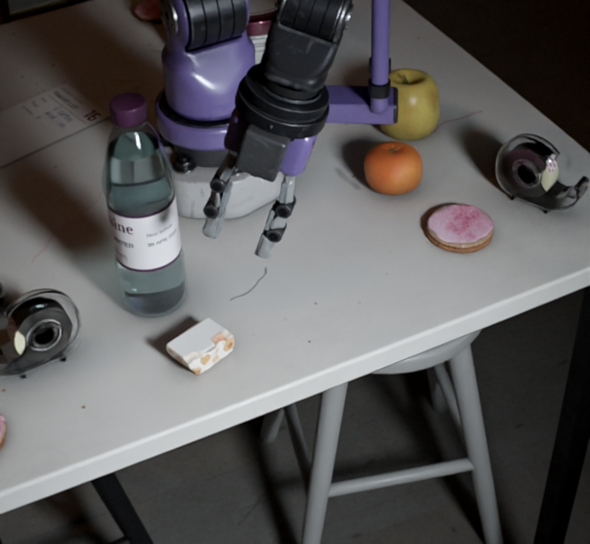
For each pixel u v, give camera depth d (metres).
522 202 1.157
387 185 1.146
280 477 1.821
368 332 1.014
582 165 1.207
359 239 1.114
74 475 0.905
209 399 0.954
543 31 2.945
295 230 1.127
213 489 1.804
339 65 1.373
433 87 1.219
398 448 1.864
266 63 0.777
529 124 1.269
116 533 1.737
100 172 1.209
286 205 0.858
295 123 0.787
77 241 1.120
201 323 0.997
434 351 1.405
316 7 0.740
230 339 0.985
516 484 1.800
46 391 0.963
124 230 0.960
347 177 1.194
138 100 0.906
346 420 1.914
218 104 1.081
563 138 1.247
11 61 1.403
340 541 1.723
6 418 0.939
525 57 2.838
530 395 1.949
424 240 1.112
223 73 1.075
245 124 0.804
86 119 1.290
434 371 1.782
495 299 1.044
